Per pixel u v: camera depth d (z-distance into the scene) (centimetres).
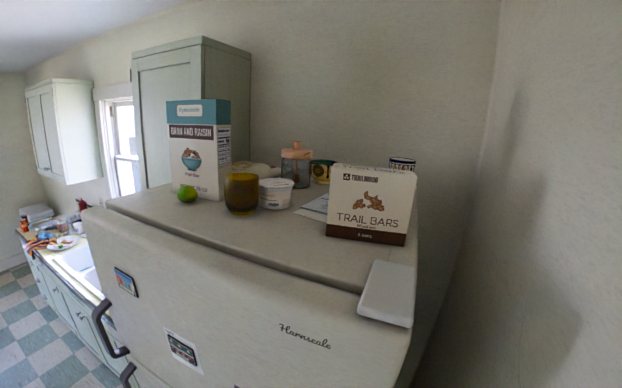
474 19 73.2
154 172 111.7
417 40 82.7
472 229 83.1
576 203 29.9
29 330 174.0
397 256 41.7
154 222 50.2
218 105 56.4
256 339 35.6
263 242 44.2
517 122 55.5
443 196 93.8
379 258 40.9
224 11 109.1
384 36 86.7
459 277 86.9
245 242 43.7
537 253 38.5
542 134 42.4
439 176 92.6
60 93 147.0
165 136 102.4
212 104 55.9
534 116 46.4
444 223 96.2
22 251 261.8
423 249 102.3
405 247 44.9
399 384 126.2
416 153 93.9
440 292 103.9
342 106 100.4
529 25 49.2
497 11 69.5
